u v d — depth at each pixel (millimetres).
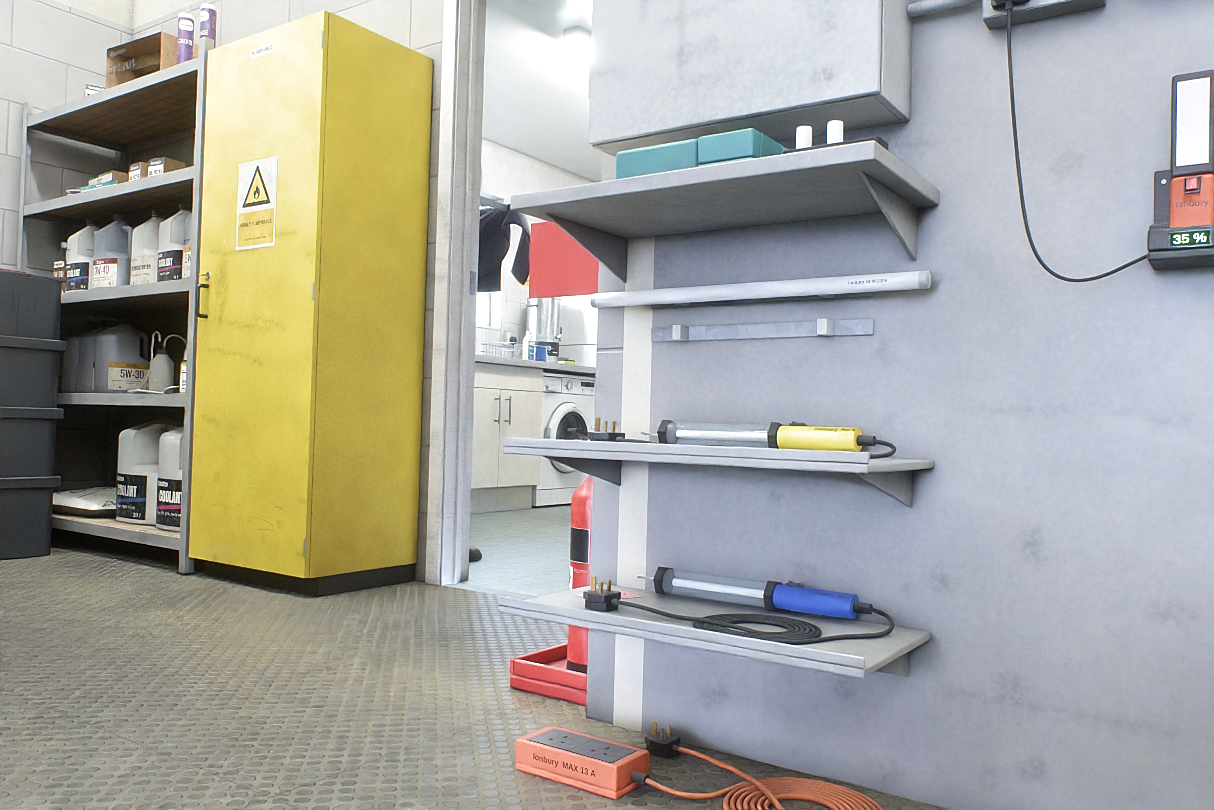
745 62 1434
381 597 2842
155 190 3514
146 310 4125
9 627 2322
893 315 1435
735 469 1578
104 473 4238
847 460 1175
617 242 1693
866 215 1465
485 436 5441
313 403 2799
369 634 2355
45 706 1715
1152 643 1225
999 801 1324
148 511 3473
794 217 1505
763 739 1532
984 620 1344
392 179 3041
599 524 1733
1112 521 1257
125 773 1410
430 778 1423
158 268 3459
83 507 3644
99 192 3547
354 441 2924
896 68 1374
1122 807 1238
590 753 1413
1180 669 1207
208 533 3062
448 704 1795
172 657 2082
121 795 1329
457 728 1657
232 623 2435
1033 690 1304
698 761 1527
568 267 1947
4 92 3889
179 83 3430
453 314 3114
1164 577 1220
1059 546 1292
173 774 1411
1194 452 1206
